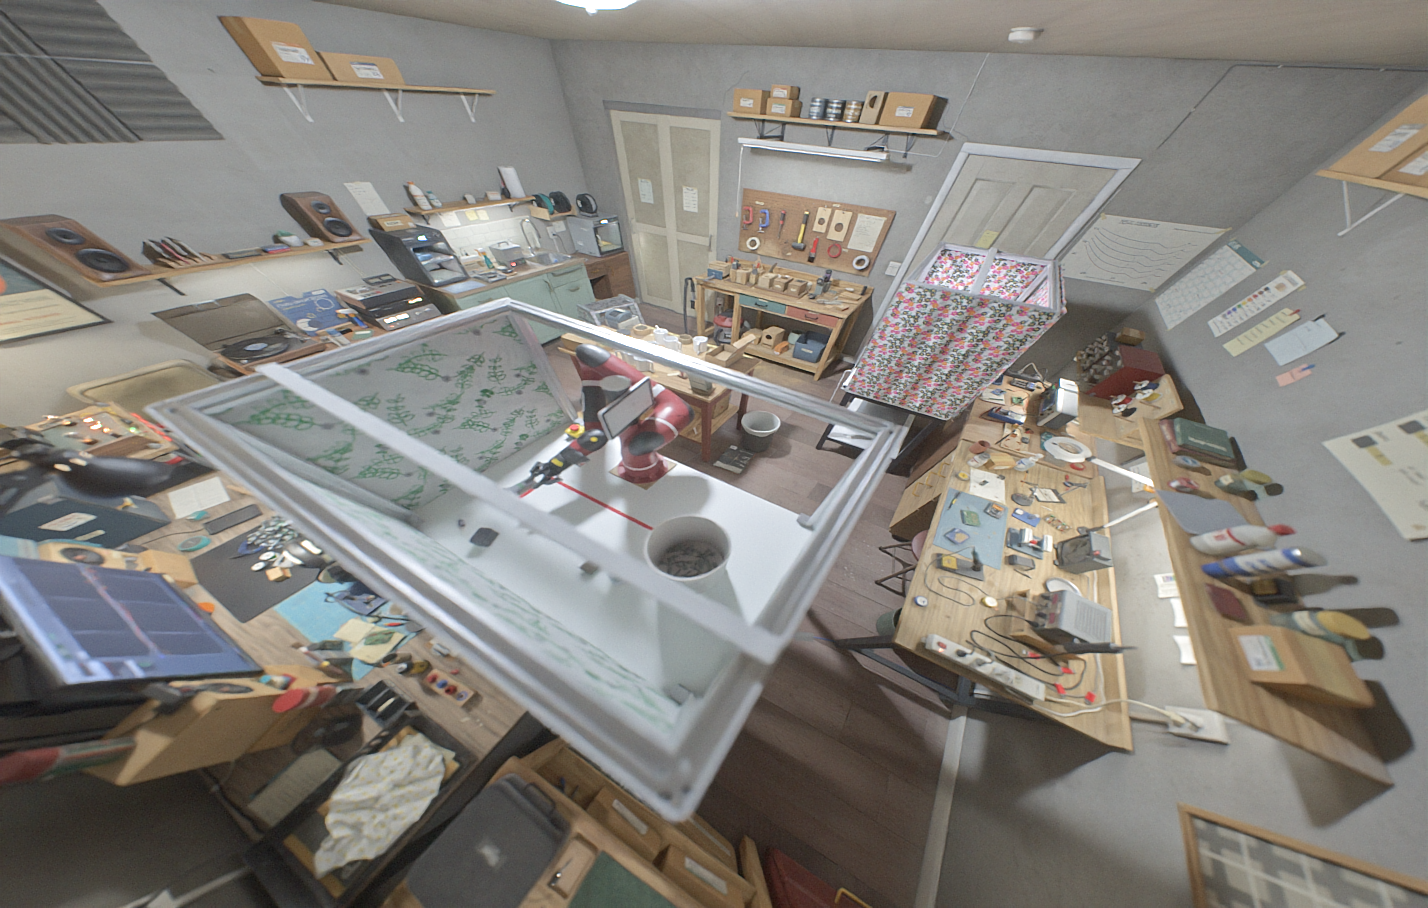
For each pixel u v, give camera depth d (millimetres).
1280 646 689
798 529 1344
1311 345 1184
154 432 1465
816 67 2165
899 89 2083
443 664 1076
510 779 875
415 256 2472
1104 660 1128
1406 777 597
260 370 776
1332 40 1157
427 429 1170
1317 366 1128
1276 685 680
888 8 1179
